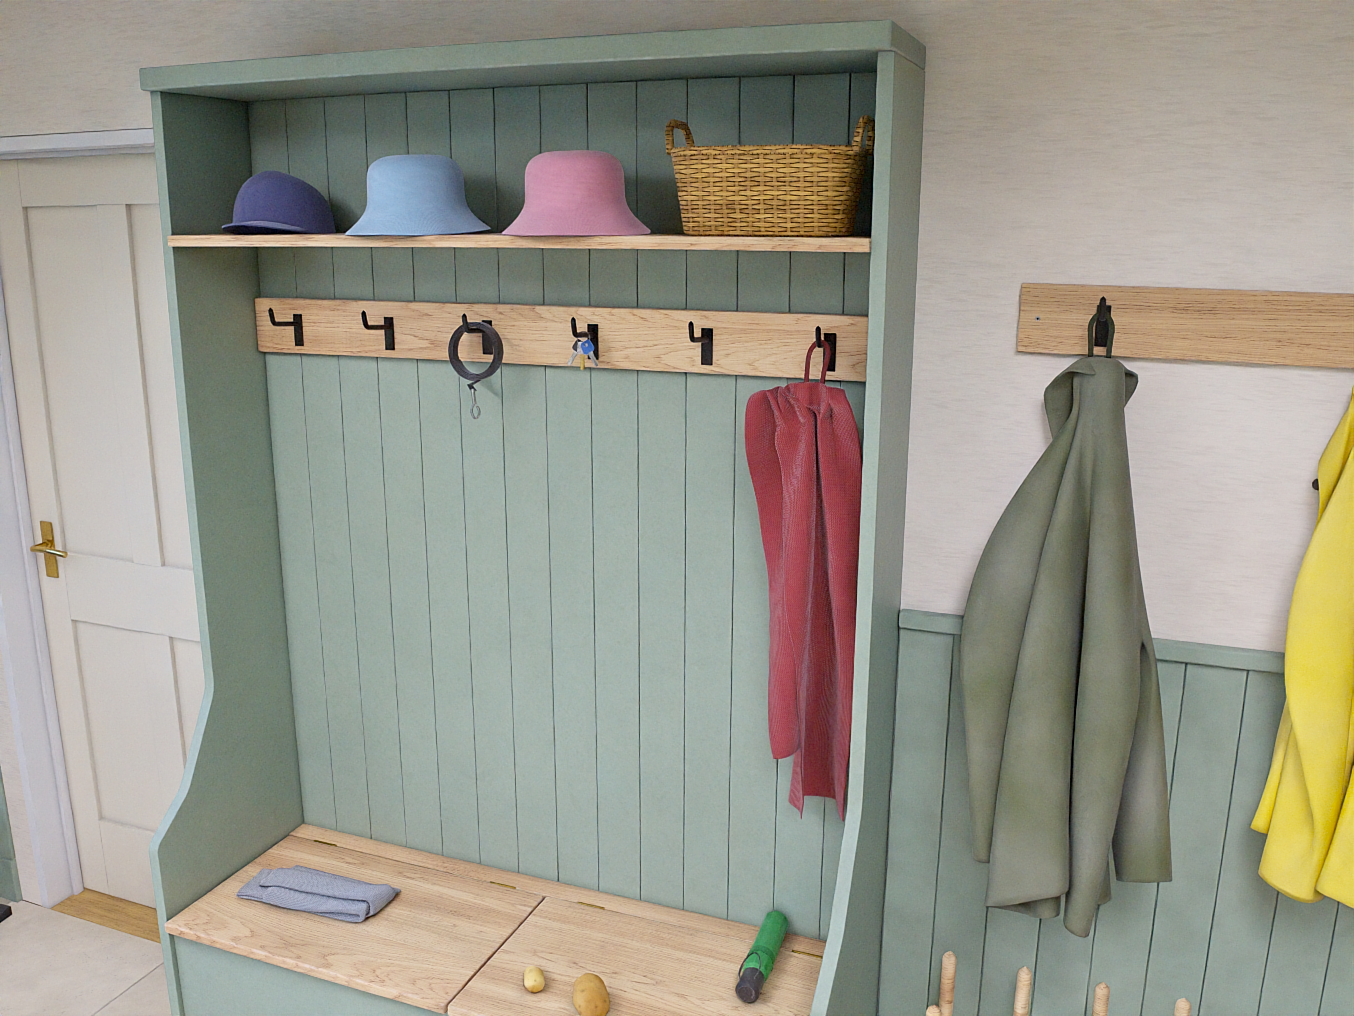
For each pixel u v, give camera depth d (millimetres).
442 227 2004
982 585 1873
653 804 2367
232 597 2447
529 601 2365
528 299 2216
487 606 2405
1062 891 1797
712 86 1999
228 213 2331
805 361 1944
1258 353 1779
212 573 2385
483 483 2343
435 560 2427
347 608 2540
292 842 2646
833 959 1878
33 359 2892
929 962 2228
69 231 2775
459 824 2562
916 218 1915
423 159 2012
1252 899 1977
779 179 1771
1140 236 1823
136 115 2476
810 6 1926
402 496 2421
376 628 2523
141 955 2993
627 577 2272
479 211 2212
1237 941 2002
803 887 2285
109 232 2712
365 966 2205
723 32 1715
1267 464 1829
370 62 1936
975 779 1870
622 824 2405
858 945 2034
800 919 2303
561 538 2306
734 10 1973
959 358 1968
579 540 2292
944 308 1959
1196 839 1989
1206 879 1998
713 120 2011
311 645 2601
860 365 1994
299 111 2306
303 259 2380
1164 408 1867
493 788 2505
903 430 1971
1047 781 1799
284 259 2397
